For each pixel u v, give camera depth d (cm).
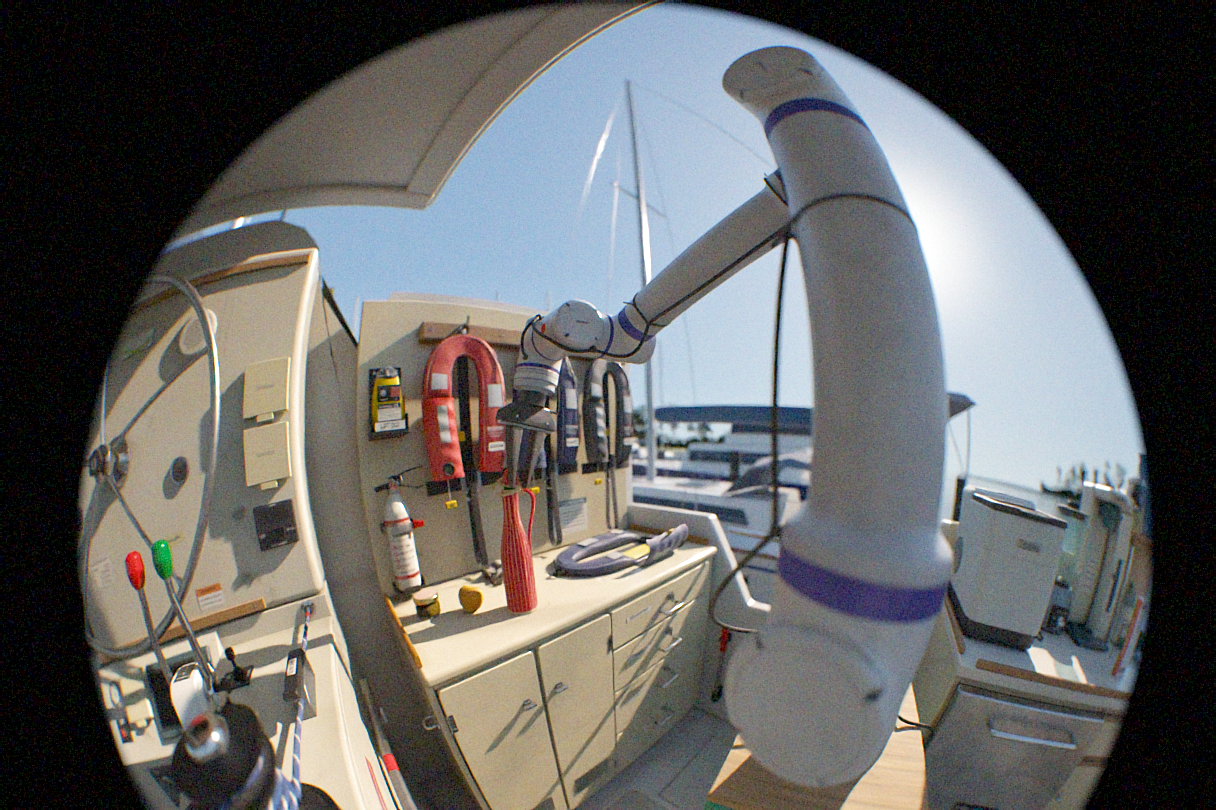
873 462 16.6
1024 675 24.5
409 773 85.7
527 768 74.8
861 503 17.8
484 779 64.9
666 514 144.5
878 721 15.5
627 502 159.6
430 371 75.0
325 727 29.8
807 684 20.4
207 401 27.6
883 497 16.6
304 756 23.8
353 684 58.4
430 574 95.2
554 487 116.0
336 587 78.4
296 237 36.1
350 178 32.4
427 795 96.7
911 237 9.6
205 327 17.2
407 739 99.5
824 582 19.3
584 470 127.6
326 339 60.1
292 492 50.5
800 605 21.4
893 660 16.7
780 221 26.9
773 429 23.6
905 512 15.9
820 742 19.4
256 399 37.3
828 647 18.8
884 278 11.8
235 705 13.6
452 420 82.8
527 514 118.6
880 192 8.6
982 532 40.5
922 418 13.9
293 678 29.2
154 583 20.1
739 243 32.9
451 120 26.5
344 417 71.9
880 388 14.9
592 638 84.5
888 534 16.6
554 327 50.7
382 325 66.7
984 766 27.2
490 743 65.4
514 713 69.5
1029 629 29.1
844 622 18.2
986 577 38.4
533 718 74.0
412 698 101.0
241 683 29.9
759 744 24.6
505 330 91.7
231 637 39.3
